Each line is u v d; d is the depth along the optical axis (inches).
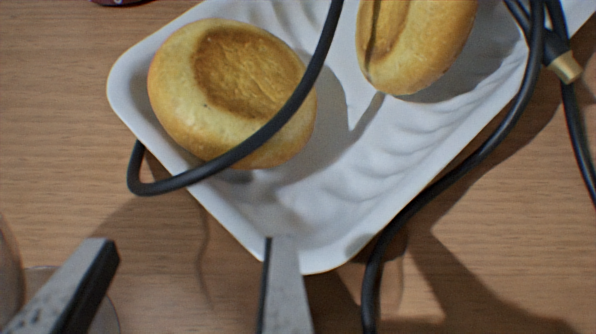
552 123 8.71
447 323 6.95
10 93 9.17
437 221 7.75
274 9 8.95
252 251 5.95
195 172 6.22
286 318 3.56
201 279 7.27
